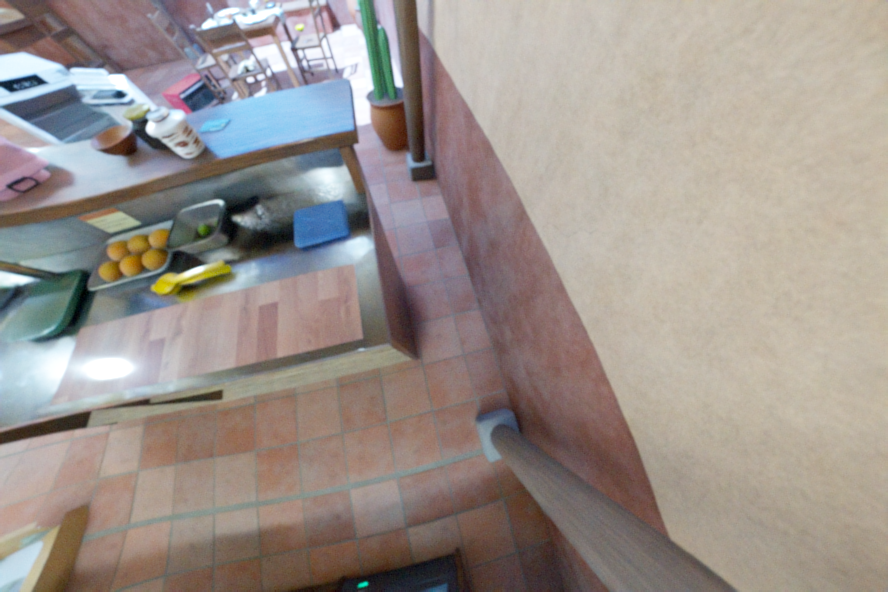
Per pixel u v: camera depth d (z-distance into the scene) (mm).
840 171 146
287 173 632
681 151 253
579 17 325
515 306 923
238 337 510
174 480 1081
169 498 1044
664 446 358
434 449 1188
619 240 386
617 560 272
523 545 1007
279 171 619
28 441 1128
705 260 257
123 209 558
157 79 3034
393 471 1145
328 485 1111
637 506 434
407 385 1318
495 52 599
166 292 519
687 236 273
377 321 531
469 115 913
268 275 577
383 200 1871
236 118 543
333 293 555
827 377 169
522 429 1153
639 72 270
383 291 601
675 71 230
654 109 269
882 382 149
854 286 150
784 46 156
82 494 1033
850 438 165
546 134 502
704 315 270
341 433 1215
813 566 200
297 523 1035
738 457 244
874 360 150
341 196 685
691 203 259
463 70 847
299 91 589
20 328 484
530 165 597
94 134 1841
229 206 672
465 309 1503
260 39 3256
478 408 1272
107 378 462
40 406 435
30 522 990
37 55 2926
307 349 502
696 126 229
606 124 348
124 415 1082
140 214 590
